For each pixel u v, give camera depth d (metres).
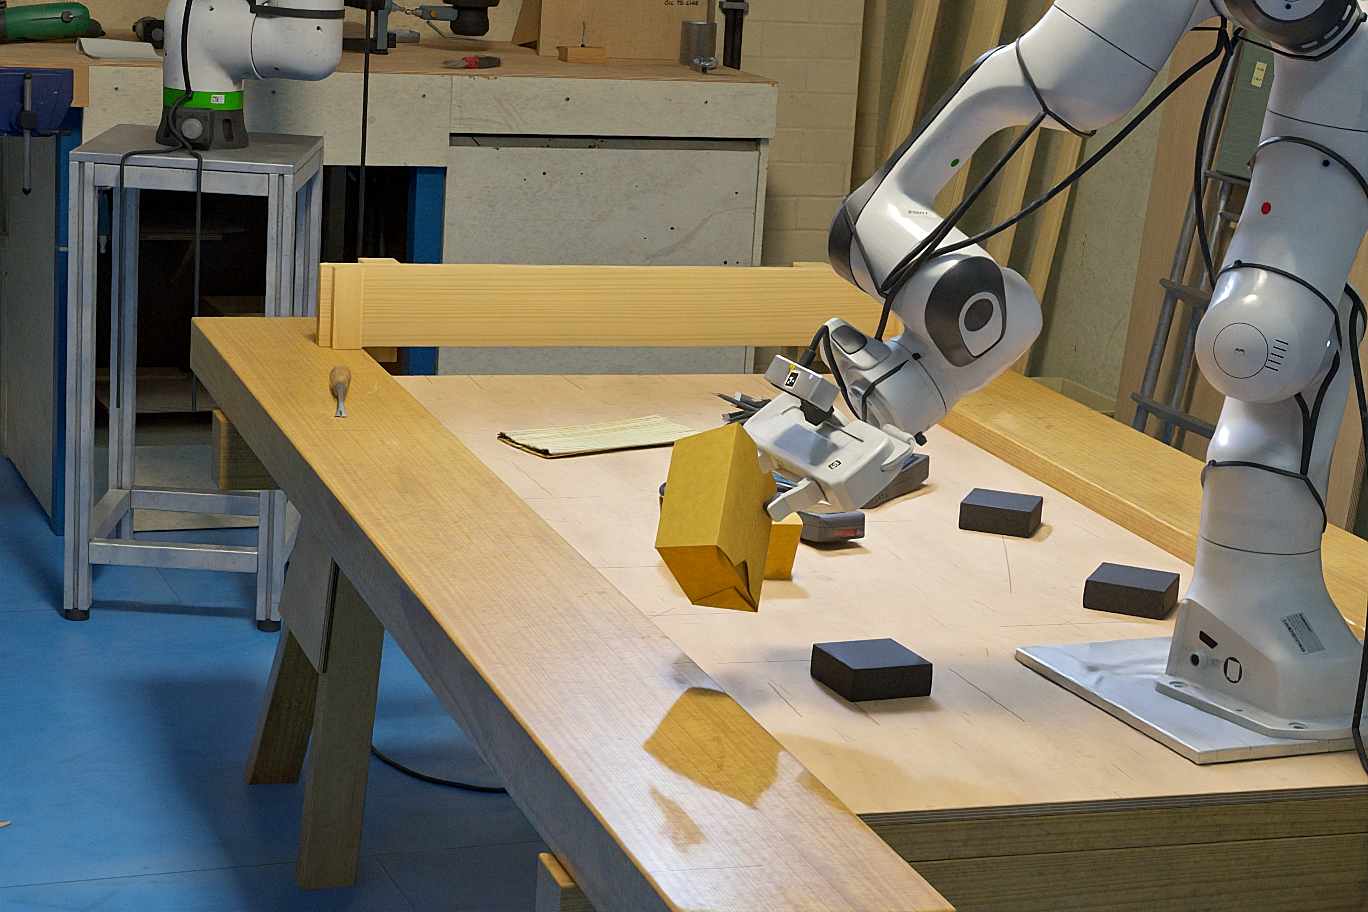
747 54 5.951
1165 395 5.097
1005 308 2.479
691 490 2.422
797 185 6.067
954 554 3.024
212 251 5.883
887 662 2.509
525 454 3.360
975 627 2.751
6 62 4.928
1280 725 2.435
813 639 2.676
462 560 2.761
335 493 2.997
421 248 5.360
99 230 5.110
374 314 3.790
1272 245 2.420
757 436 2.559
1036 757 2.375
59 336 5.137
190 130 4.598
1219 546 2.511
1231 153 4.801
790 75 6.000
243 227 5.897
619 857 2.036
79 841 3.738
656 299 3.915
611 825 2.067
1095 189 5.540
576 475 3.271
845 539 3.016
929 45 5.688
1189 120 5.059
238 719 4.266
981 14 5.621
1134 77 2.392
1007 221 2.432
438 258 5.378
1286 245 2.416
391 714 4.334
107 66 5.034
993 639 2.715
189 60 4.637
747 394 3.793
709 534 2.381
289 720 3.954
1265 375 2.390
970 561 2.999
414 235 5.350
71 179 4.537
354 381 3.568
